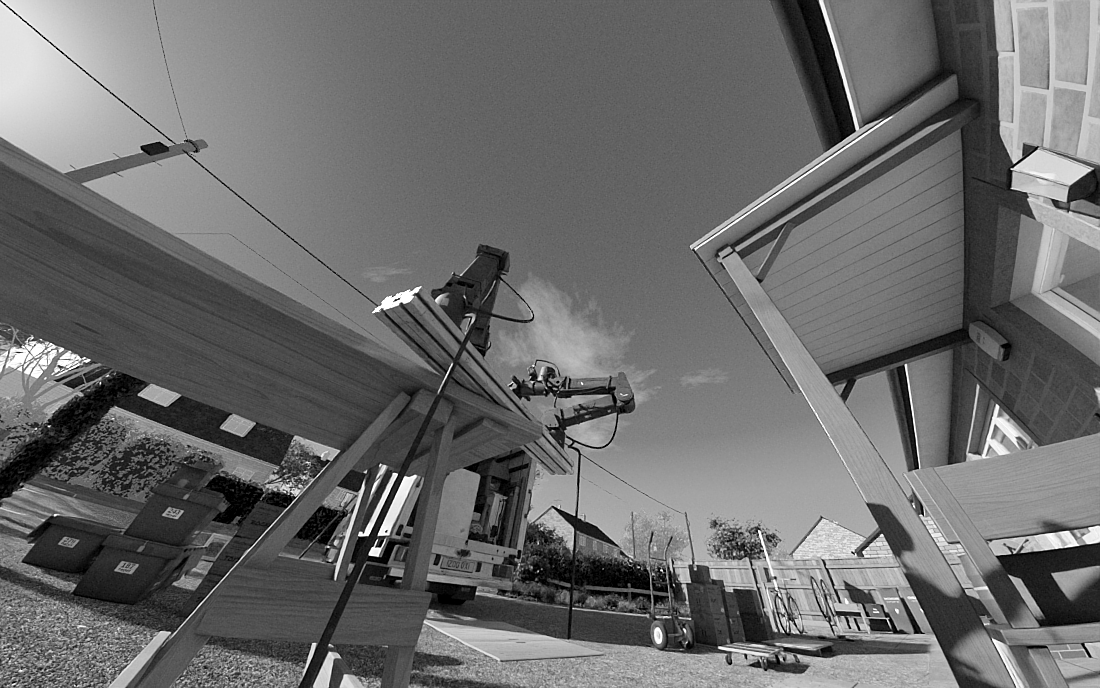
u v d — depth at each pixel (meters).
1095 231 0.888
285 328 0.397
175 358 0.506
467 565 3.924
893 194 1.453
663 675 1.937
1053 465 0.537
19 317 0.463
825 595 5.337
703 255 1.862
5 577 1.184
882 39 1.091
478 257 0.682
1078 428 1.414
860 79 1.200
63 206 0.269
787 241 1.726
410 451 0.281
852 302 2.001
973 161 1.245
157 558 1.570
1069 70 0.711
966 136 1.206
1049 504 0.517
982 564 0.549
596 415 0.883
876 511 0.731
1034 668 0.451
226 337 0.431
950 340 2.067
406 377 0.464
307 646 1.499
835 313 2.091
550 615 5.031
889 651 3.493
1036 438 1.825
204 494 1.825
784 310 2.124
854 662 2.735
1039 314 1.480
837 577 8.181
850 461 0.829
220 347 0.457
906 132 1.244
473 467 6.040
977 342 1.879
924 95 1.140
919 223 1.542
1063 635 0.421
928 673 2.200
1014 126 0.983
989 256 1.460
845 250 1.722
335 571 0.666
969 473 0.633
